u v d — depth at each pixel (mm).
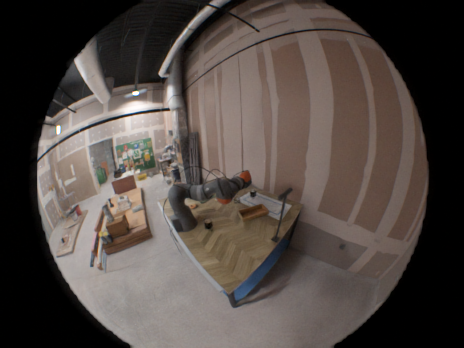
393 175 392
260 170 1765
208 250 841
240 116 1739
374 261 473
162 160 4669
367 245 648
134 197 2777
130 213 2072
